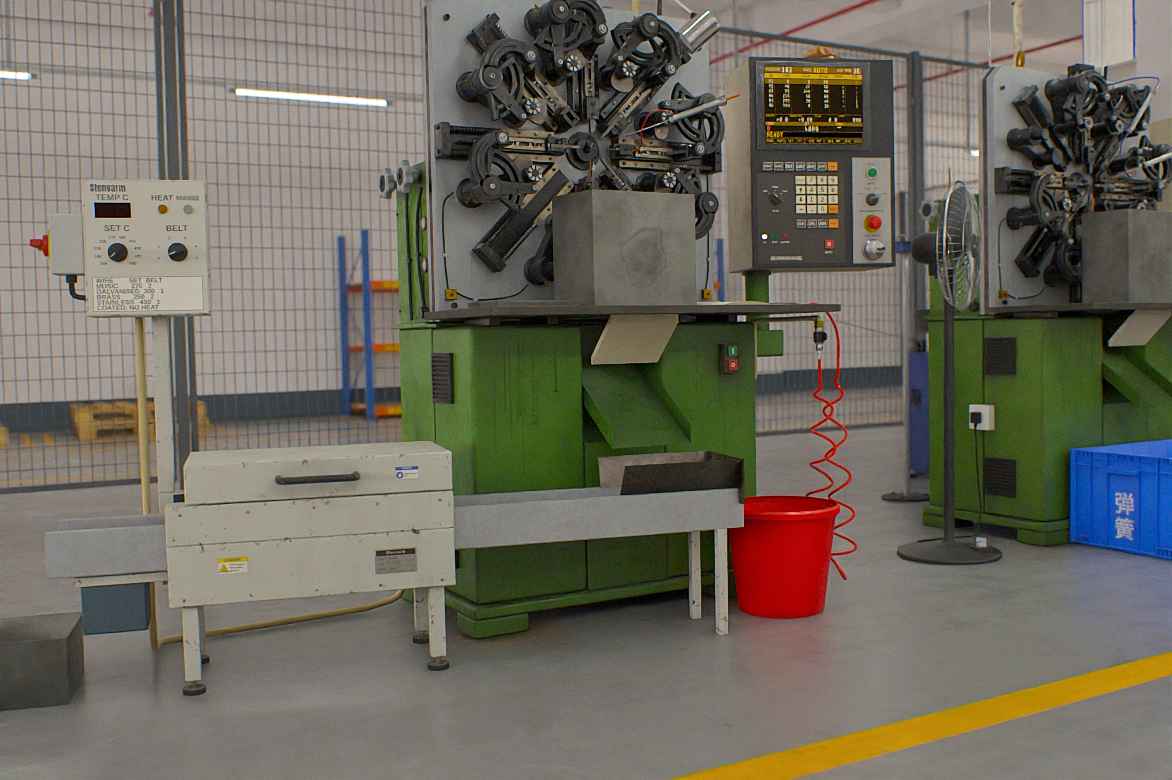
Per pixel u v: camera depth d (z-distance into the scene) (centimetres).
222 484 234.5
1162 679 230.2
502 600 280.9
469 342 275.3
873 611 294.0
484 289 297.4
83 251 245.1
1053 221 387.3
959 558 350.8
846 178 331.4
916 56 744.3
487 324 278.7
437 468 247.5
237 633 286.0
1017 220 388.4
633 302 282.3
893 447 707.7
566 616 296.8
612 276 279.1
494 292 298.8
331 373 1137.7
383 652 265.9
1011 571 337.9
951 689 228.2
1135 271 376.9
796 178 328.4
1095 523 370.8
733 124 343.6
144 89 1042.9
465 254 294.5
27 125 996.3
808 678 238.3
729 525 274.2
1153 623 274.0
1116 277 378.8
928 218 408.8
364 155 1146.6
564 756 197.0
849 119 330.1
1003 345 386.8
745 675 241.5
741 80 333.9
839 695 226.5
